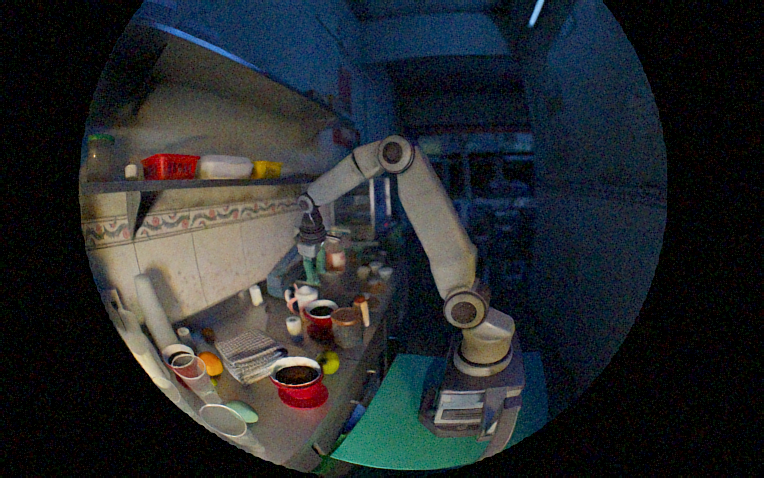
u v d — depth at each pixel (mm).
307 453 200
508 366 311
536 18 1250
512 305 2040
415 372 572
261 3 870
